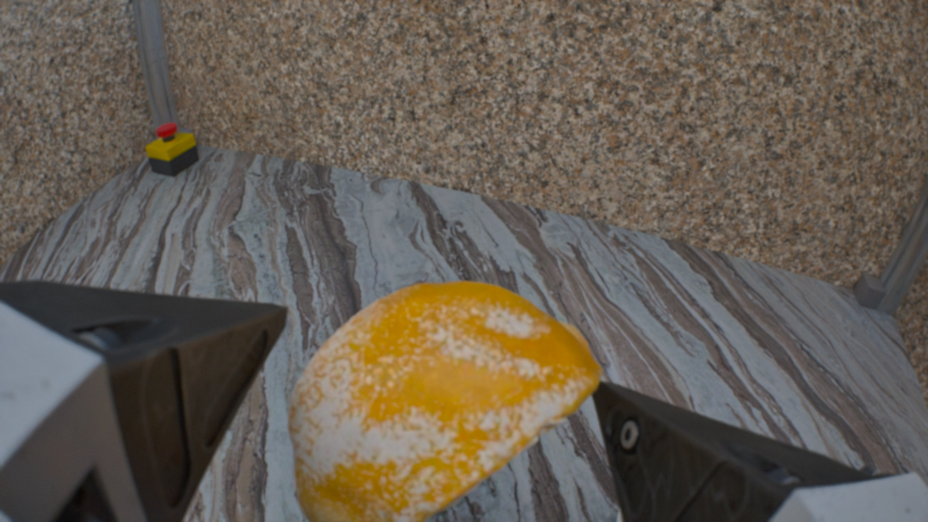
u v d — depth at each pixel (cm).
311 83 62.4
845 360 40.8
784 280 52.7
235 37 61.2
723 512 5.1
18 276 43.9
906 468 27.6
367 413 7.8
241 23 59.4
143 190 63.3
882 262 47.3
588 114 52.8
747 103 44.8
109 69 58.8
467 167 62.8
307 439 8.1
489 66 53.3
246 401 35.2
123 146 67.5
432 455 7.6
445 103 58.1
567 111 53.5
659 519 6.4
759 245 54.2
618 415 9.2
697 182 52.8
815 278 53.3
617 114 51.6
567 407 7.9
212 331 5.9
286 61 61.4
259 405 35.1
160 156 64.9
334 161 69.6
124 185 64.7
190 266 48.8
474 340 8.1
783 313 47.3
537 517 29.1
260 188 64.2
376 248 53.6
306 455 8.3
